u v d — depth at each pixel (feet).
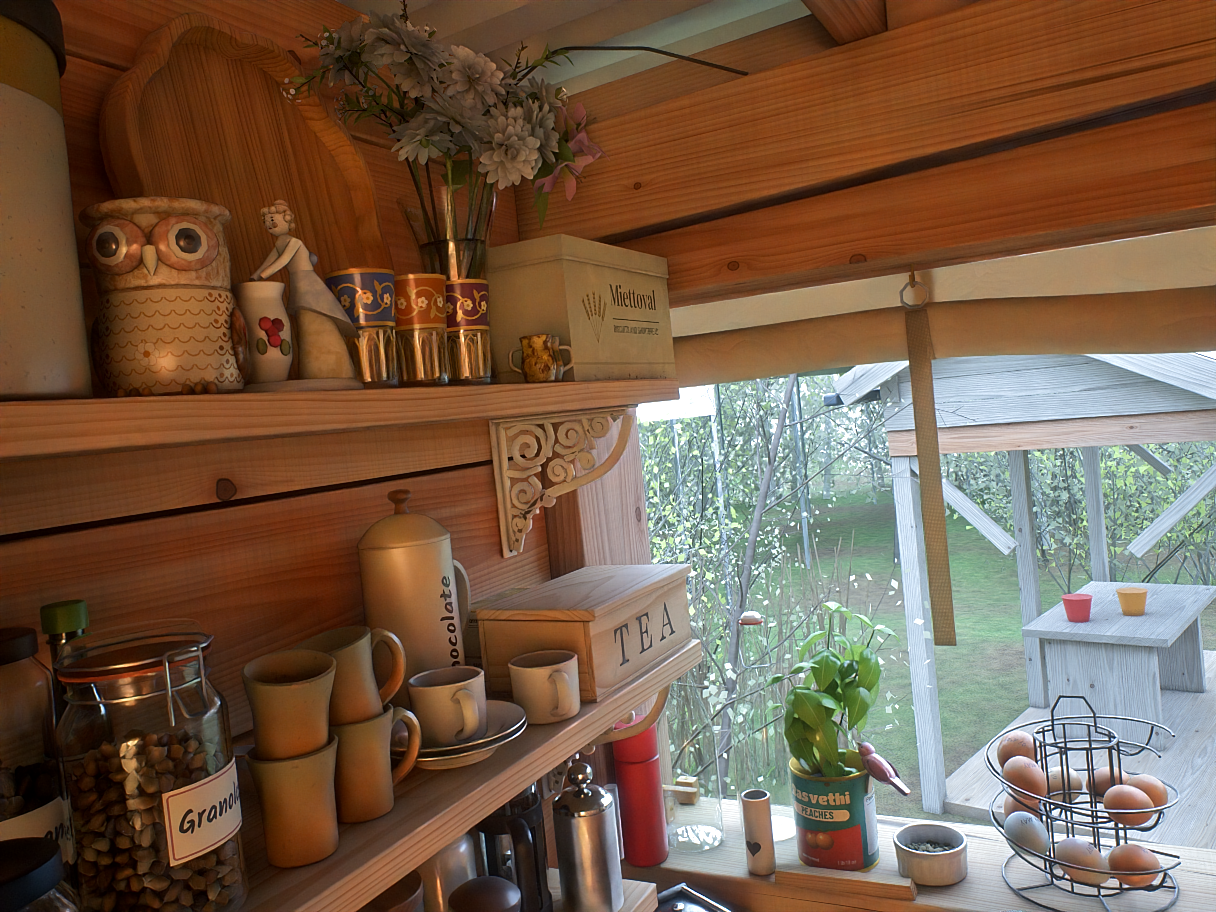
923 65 3.353
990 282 3.882
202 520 2.641
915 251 3.476
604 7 3.612
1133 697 18.655
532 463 3.819
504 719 2.786
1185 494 14.199
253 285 2.139
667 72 3.891
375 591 2.946
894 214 3.498
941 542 3.782
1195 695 21.260
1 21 1.580
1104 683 18.978
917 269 3.980
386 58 2.658
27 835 1.885
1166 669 21.794
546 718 2.918
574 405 3.048
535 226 4.113
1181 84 3.011
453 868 3.027
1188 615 19.345
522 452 4.087
